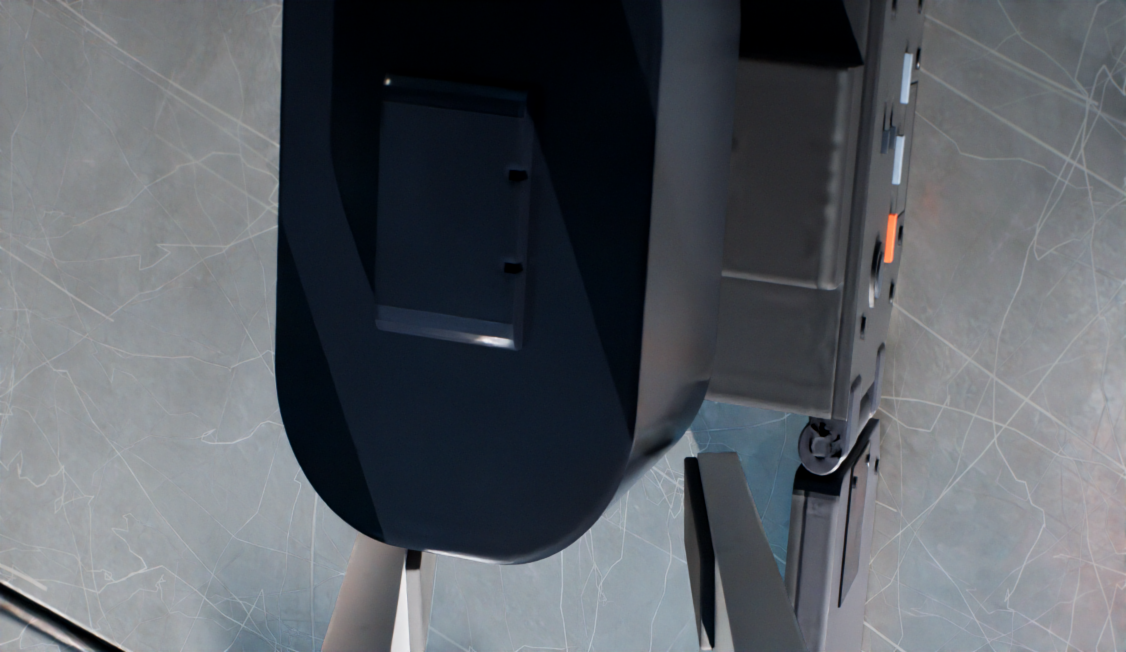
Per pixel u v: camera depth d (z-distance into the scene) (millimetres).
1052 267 359
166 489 422
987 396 368
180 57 399
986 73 355
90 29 403
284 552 418
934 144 360
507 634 407
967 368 368
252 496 417
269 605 421
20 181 416
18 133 413
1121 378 360
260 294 406
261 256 404
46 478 430
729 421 383
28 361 425
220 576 423
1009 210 359
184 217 407
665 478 389
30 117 412
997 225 360
